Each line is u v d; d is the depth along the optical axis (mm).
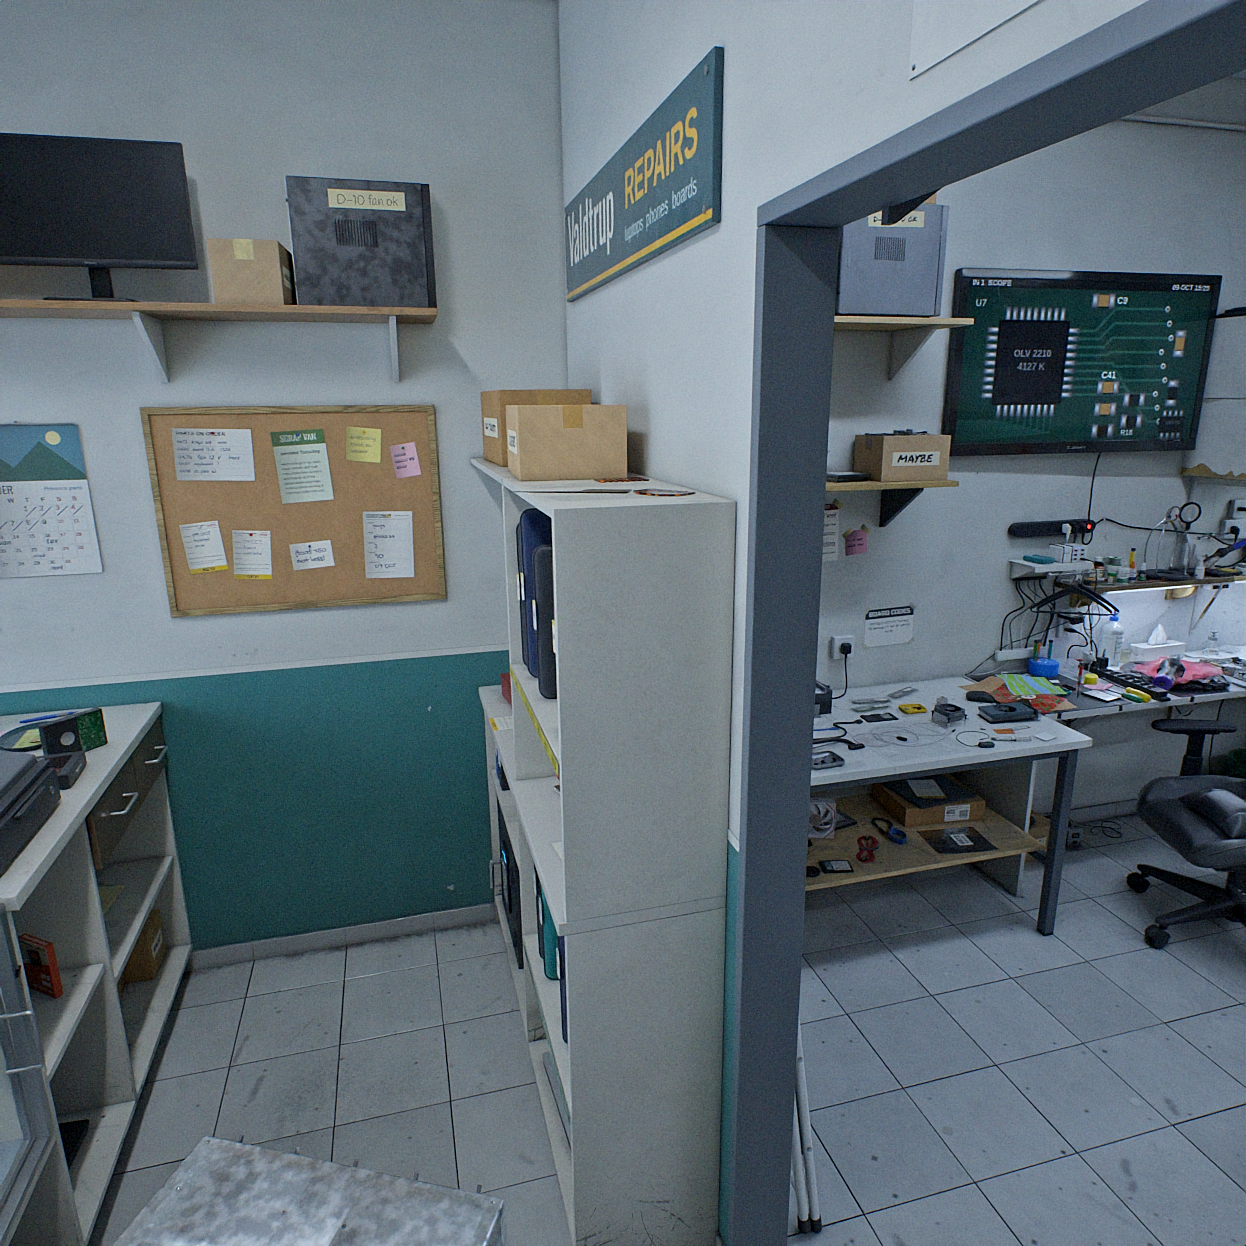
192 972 2804
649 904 1592
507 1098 2285
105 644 2509
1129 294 3084
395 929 2975
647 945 1613
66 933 2007
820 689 1589
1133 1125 2183
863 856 2903
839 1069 2374
